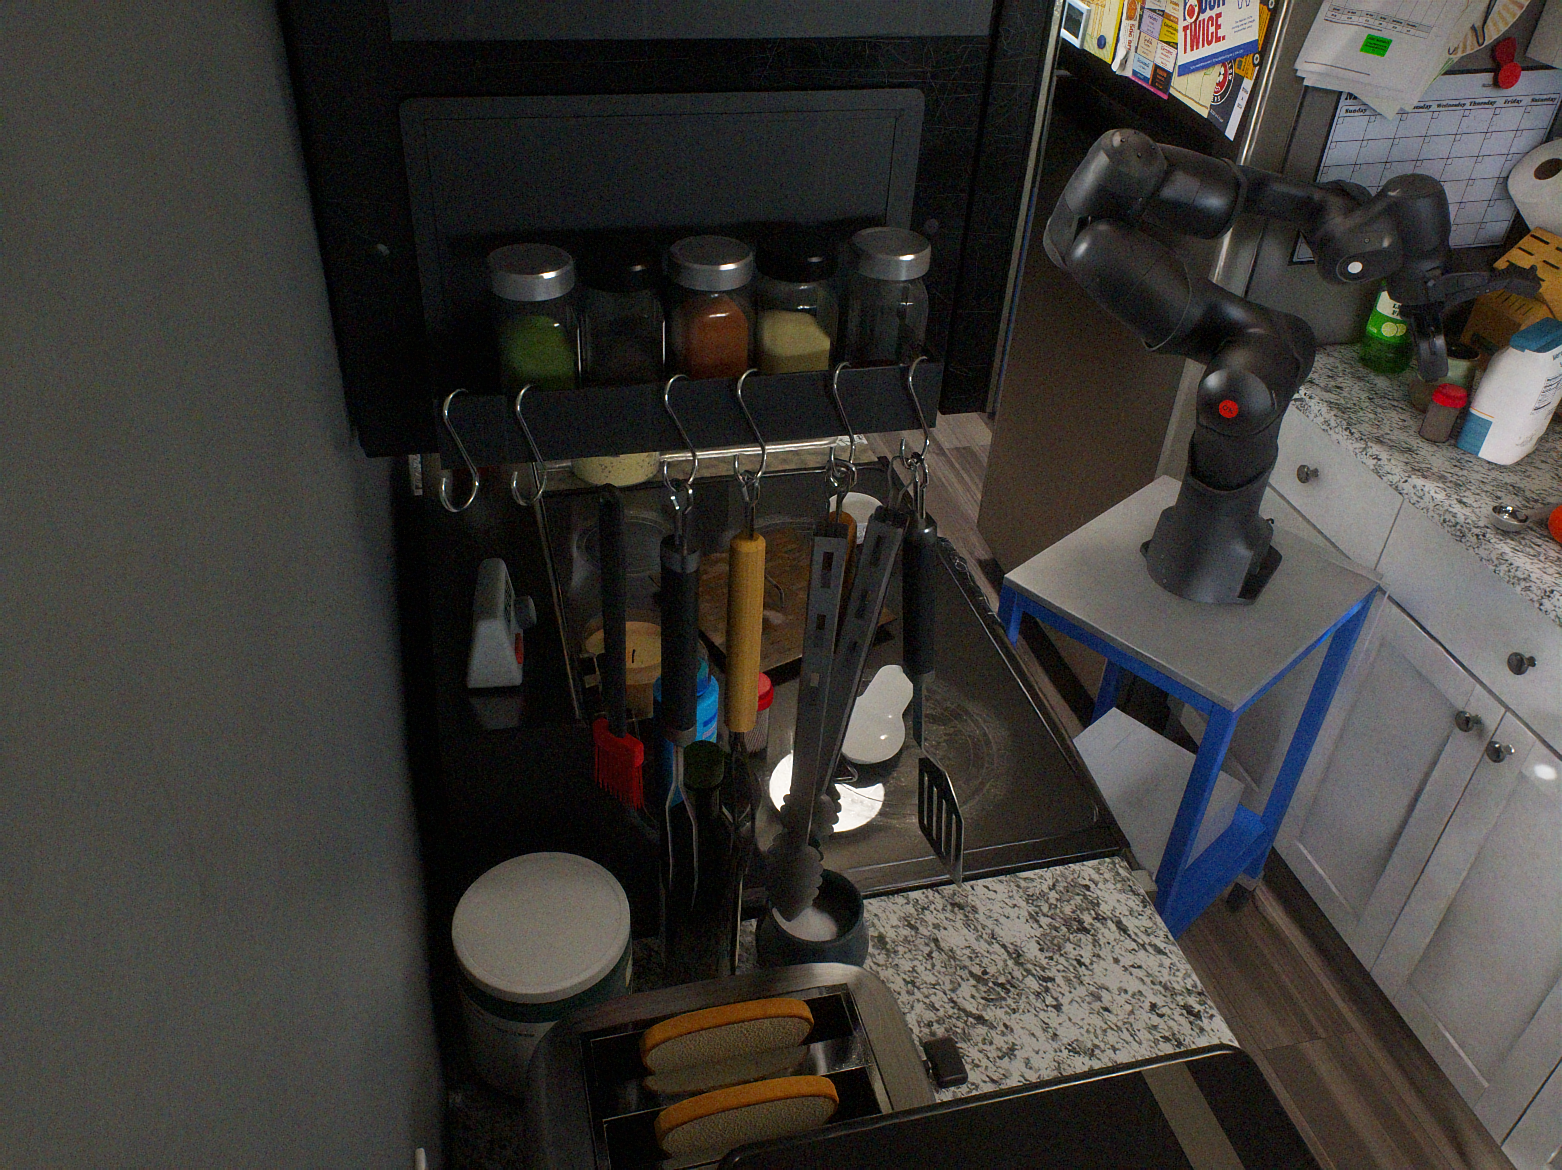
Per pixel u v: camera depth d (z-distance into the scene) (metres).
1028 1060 1.041
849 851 1.211
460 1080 1.002
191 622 0.289
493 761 0.962
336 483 0.656
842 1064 0.815
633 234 0.739
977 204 0.791
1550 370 1.801
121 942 0.212
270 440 0.442
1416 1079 2.088
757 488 0.743
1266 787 2.332
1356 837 2.117
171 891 0.246
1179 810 1.800
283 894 0.368
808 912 1.084
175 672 0.269
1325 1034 2.147
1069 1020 1.074
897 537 0.781
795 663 1.433
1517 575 1.682
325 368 0.668
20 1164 0.162
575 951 0.926
